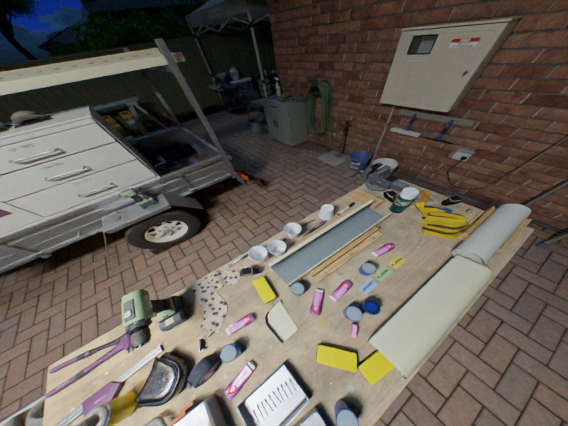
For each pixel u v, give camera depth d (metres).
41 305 1.592
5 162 0.946
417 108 1.692
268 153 3.102
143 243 1.609
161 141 2.322
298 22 1.956
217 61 4.804
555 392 0.940
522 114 1.263
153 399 0.482
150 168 1.388
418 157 1.996
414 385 1.010
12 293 1.714
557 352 1.040
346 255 0.756
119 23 3.991
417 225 0.839
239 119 4.511
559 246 1.461
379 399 0.474
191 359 0.578
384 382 0.495
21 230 1.192
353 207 0.963
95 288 1.656
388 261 0.734
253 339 0.597
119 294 1.584
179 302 0.681
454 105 1.429
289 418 0.458
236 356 0.533
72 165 1.104
